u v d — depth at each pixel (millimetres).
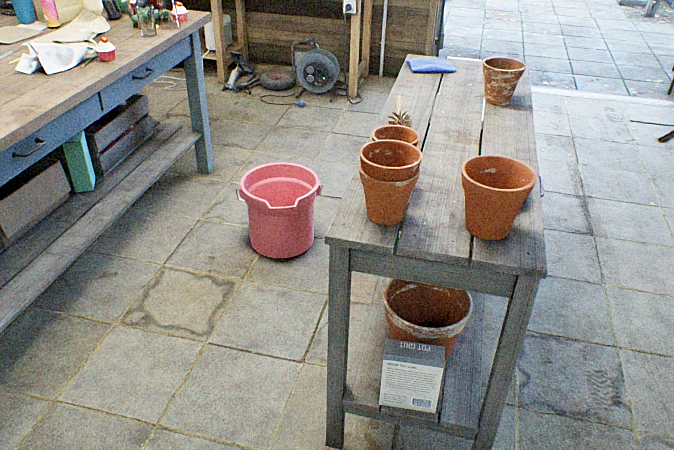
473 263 1150
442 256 1161
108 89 2056
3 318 1763
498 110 1765
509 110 1767
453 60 2145
